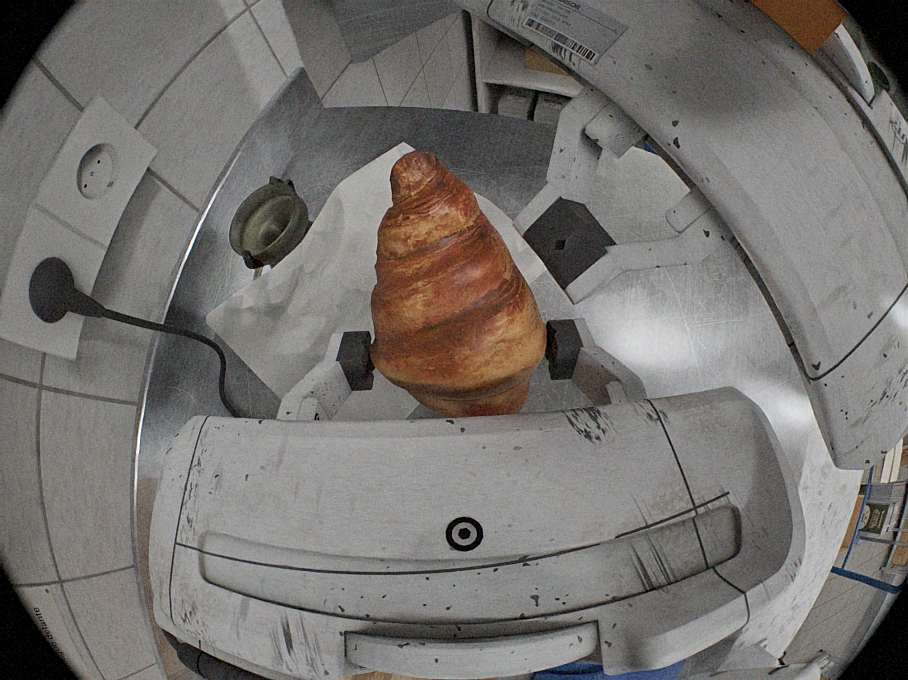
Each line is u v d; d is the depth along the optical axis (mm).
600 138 71
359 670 60
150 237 214
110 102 110
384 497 76
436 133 348
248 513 71
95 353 173
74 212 107
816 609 644
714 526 63
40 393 109
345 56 386
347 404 285
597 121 70
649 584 57
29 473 82
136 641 140
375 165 315
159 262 234
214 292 305
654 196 311
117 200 143
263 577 61
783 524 50
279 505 73
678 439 80
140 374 231
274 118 302
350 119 368
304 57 311
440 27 641
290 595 59
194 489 74
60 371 133
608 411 90
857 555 649
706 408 85
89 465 160
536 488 76
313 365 288
